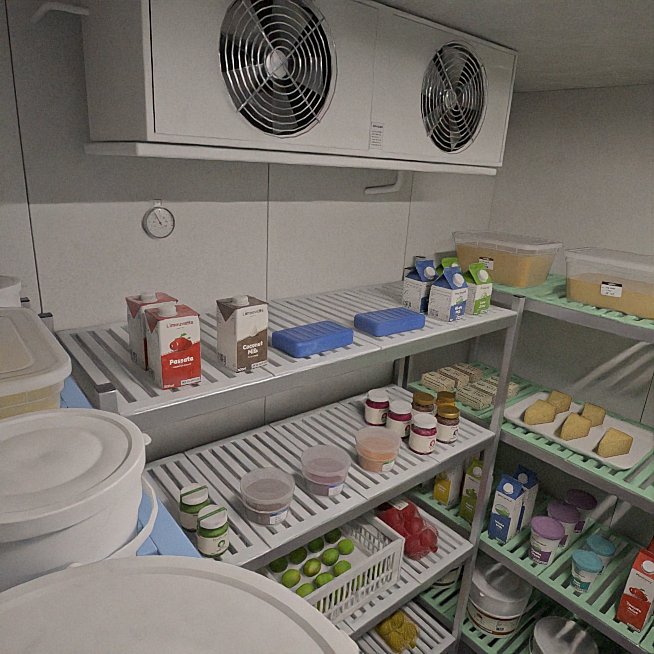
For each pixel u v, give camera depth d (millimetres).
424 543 1611
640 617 1337
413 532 1577
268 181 1297
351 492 1207
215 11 719
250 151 837
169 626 204
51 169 975
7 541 271
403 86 987
